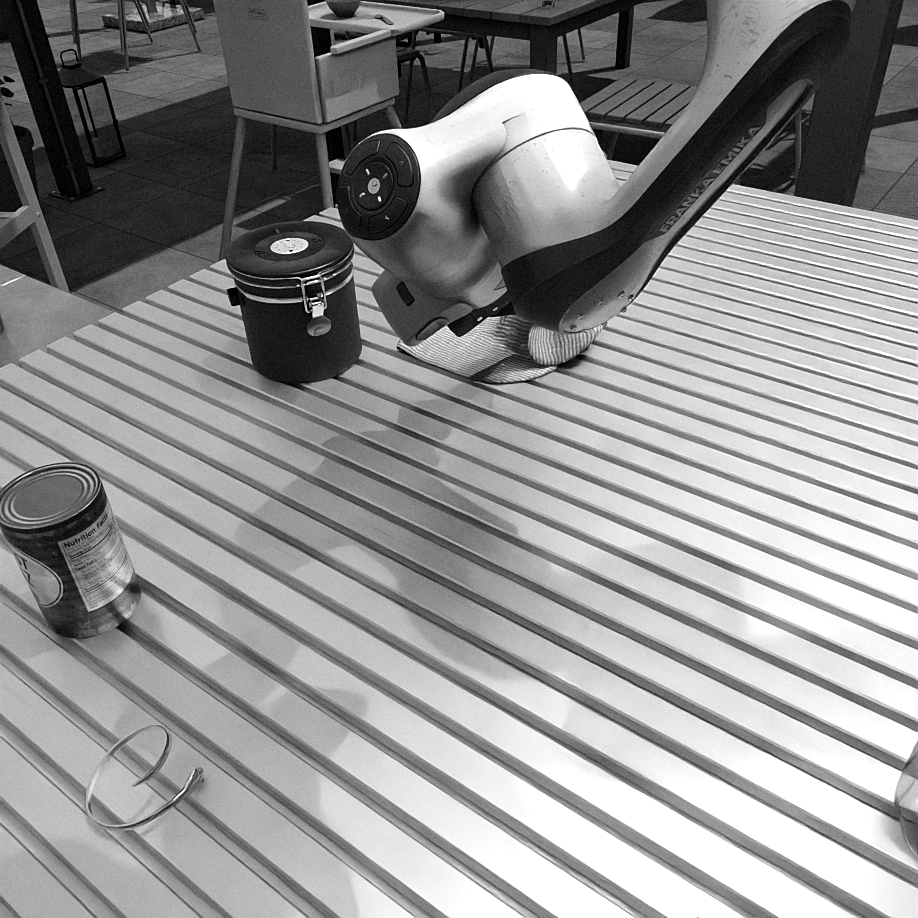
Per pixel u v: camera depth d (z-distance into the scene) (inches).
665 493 29.45
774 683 23.20
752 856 19.58
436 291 26.73
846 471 30.00
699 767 21.86
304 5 84.34
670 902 18.82
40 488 24.08
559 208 21.77
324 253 33.73
